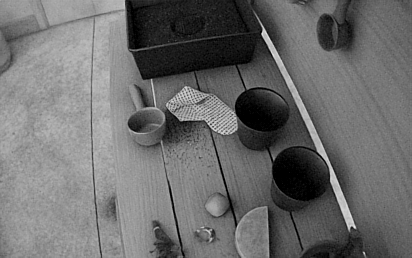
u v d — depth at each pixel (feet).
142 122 2.657
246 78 2.994
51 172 5.471
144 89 2.910
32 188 5.265
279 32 3.024
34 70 6.967
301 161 2.275
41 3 7.220
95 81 6.725
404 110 1.490
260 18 3.458
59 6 7.468
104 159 5.661
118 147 2.565
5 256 4.471
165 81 2.965
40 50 7.376
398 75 1.487
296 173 2.387
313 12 2.270
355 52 1.857
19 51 7.401
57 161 5.606
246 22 3.020
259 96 2.522
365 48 1.739
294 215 2.254
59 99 6.446
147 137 2.418
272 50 7.301
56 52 7.303
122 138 2.614
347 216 5.063
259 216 2.162
